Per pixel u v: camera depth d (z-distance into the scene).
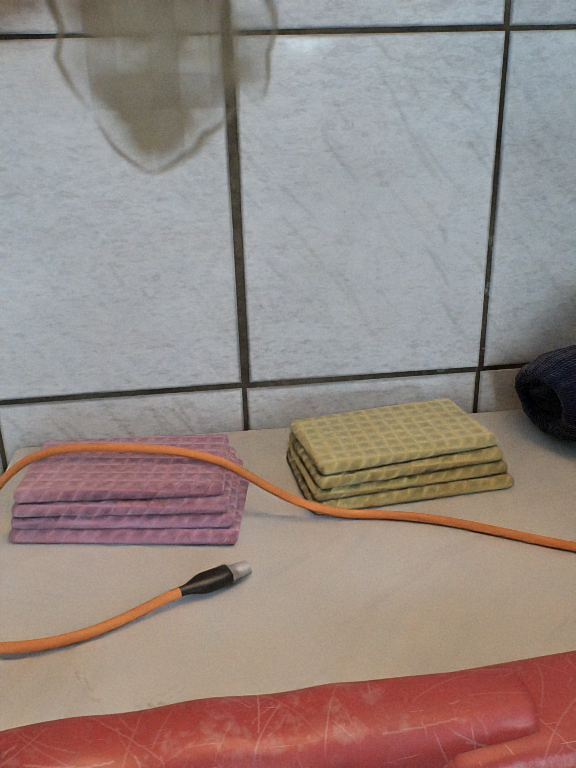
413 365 0.478
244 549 0.352
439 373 0.484
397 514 0.371
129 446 0.373
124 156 0.405
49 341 0.440
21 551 0.355
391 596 0.318
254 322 0.453
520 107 0.424
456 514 0.376
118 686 0.274
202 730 0.164
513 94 0.421
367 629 0.299
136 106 0.396
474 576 0.329
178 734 0.164
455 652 0.286
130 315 0.441
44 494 0.352
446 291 0.461
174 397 0.465
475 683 0.182
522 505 0.383
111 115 0.398
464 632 0.296
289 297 0.450
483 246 0.453
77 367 0.449
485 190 0.440
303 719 0.170
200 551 0.352
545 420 0.442
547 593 0.317
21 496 0.351
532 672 0.194
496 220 0.449
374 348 0.470
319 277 0.447
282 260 0.440
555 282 0.469
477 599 0.315
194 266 0.435
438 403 0.436
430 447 0.385
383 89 0.411
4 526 0.376
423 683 0.182
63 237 0.419
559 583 0.323
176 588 0.314
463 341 0.476
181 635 0.298
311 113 0.411
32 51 0.382
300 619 0.305
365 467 0.377
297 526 0.370
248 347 0.459
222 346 0.456
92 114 0.397
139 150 0.405
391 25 0.399
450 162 0.431
